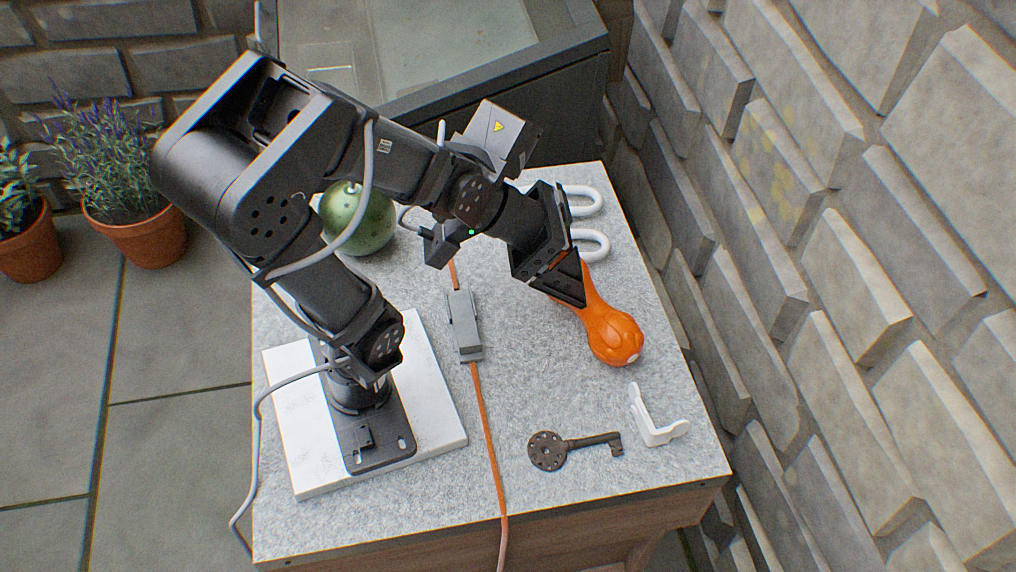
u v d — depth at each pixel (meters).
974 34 0.712
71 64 1.827
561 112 1.196
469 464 0.799
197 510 1.638
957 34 0.722
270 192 0.480
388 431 0.788
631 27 1.210
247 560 1.576
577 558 1.081
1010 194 0.679
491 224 0.792
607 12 1.179
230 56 1.898
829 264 0.974
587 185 1.069
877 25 0.820
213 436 1.748
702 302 1.405
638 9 1.490
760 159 1.092
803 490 1.103
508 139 0.745
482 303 0.932
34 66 1.812
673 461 0.810
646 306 0.939
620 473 0.799
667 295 1.582
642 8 1.487
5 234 1.891
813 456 1.071
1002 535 0.733
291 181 0.490
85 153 1.831
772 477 1.204
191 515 1.631
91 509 1.636
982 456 0.756
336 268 0.616
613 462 0.807
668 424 0.837
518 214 0.794
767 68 1.050
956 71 0.716
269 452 0.799
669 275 1.530
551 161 1.276
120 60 1.843
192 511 1.636
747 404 1.284
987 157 0.697
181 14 1.778
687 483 0.800
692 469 0.805
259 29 1.326
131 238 1.906
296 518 0.756
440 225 0.831
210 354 1.886
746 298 1.228
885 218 0.848
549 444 0.808
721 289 1.280
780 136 1.047
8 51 1.782
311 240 0.557
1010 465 0.740
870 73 0.845
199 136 0.491
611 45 1.117
